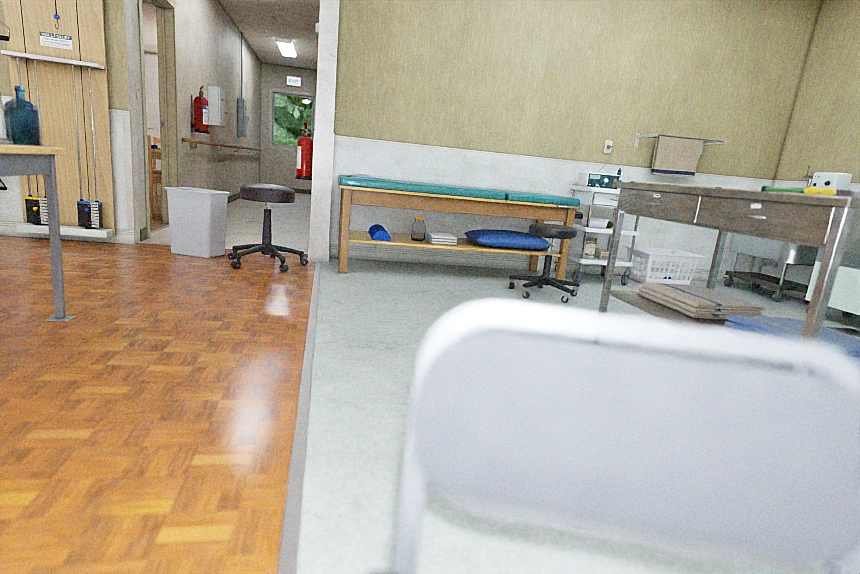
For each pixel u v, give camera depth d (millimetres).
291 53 9994
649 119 4970
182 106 5702
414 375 2228
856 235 1620
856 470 497
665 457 517
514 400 533
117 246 4279
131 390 1858
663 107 4966
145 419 1674
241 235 5455
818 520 505
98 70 4082
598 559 1249
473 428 539
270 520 1269
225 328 2585
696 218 2190
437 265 4857
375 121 4553
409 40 4447
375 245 4801
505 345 537
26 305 2646
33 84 4036
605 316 537
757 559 523
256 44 9884
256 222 6575
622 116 4919
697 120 5054
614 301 4062
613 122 4917
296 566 1133
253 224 6367
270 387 1982
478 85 4629
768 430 504
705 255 5407
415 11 4402
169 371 2039
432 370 545
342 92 4453
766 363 1845
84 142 4180
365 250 4788
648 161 5068
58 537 1163
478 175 4810
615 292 2822
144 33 7851
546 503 542
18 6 3911
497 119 4727
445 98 4607
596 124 4894
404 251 4857
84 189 4258
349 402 1921
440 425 545
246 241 5124
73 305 2713
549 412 529
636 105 4917
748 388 507
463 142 4724
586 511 537
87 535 1175
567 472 531
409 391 2065
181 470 1431
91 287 3062
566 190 4988
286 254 4661
